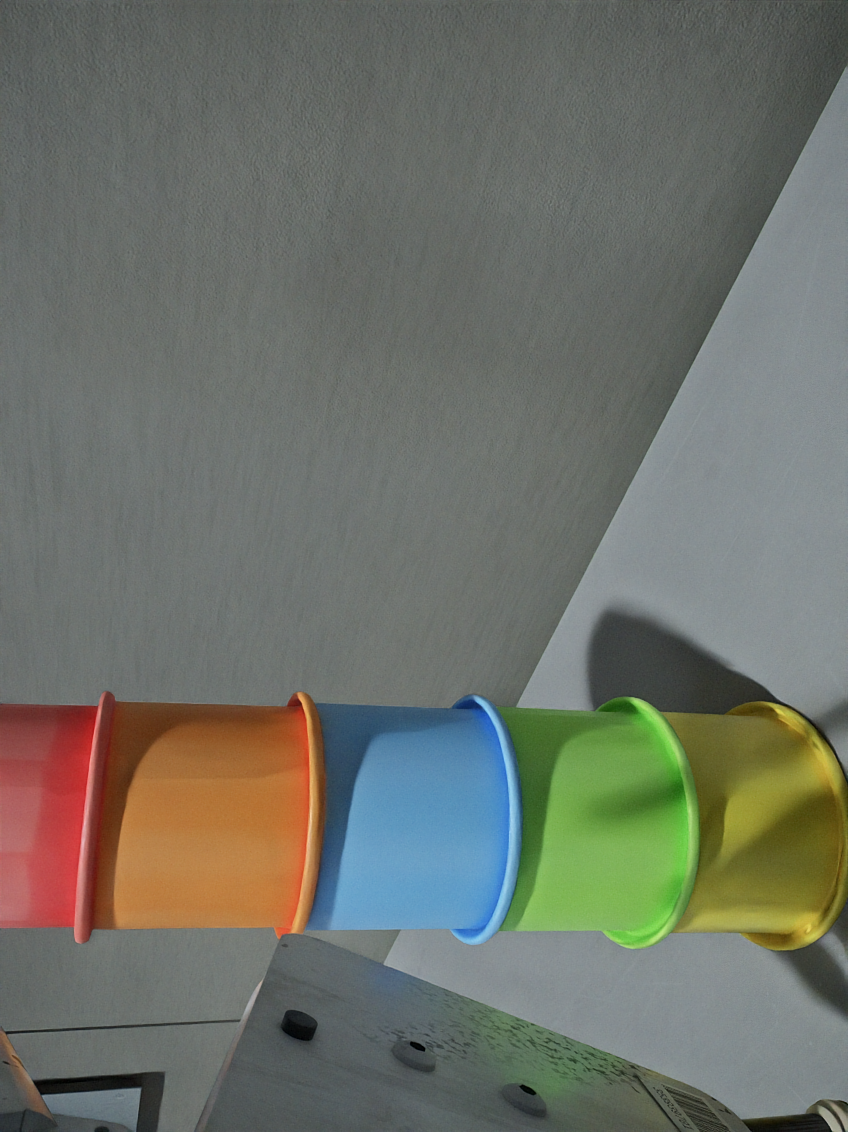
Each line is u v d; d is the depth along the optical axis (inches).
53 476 19.00
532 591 23.76
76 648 22.75
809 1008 13.43
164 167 15.00
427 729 12.05
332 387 18.47
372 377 18.44
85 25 13.44
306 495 20.36
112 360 17.33
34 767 10.18
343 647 24.23
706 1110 5.21
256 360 17.78
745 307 16.72
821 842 12.87
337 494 20.48
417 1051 4.23
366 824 10.97
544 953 22.47
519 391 19.22
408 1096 3.84
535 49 14.57
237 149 14.97
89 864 9.93
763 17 14.73
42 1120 3.31
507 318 17.94
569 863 11.74
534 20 14.27
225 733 11.15
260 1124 3.14
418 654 24.90
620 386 19.51
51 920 10.43
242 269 16.43
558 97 15.14
